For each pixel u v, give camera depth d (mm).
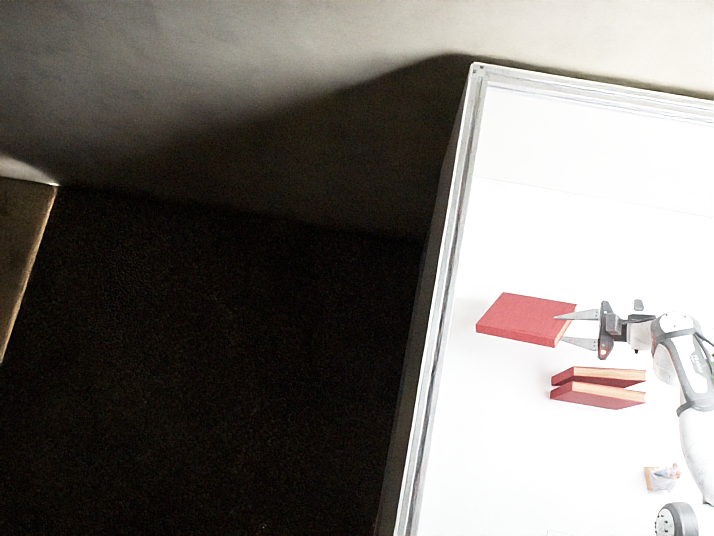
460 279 2056
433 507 1865
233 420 2793
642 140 1773
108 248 3013
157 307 2934
